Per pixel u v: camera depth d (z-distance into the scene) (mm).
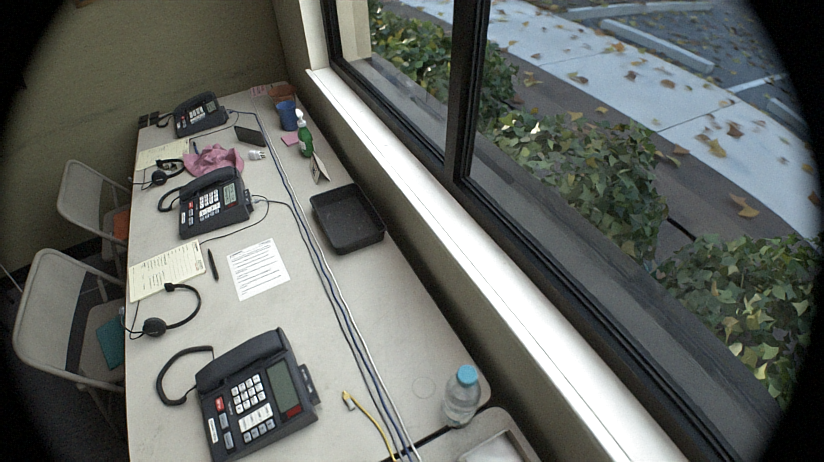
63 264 1127
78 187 1414
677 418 468
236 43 1734
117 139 1740
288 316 893
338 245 1047
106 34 1422
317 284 958
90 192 1466
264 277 977
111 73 1538
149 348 834
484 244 758
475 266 719
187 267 998
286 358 744
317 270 985
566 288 629
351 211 1145
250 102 1705
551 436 670
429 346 830
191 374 790
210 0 1553
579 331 610
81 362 1123
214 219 1078
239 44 1744
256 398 700
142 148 1469
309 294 937
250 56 1807
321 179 1269
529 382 680
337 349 831
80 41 1377
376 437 699
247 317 893
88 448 1296
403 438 697
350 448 686
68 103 1511
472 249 749
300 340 848
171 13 1509
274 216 1144
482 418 718
